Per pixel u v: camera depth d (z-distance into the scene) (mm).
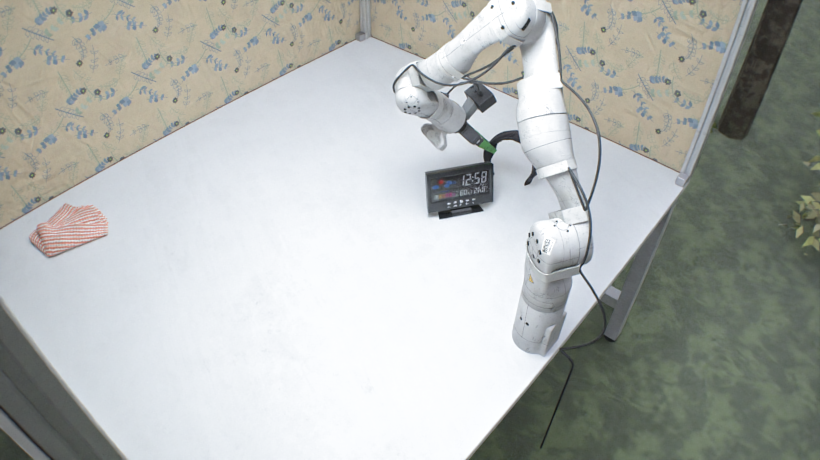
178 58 1659
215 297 1312
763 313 2256
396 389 1154
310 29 2006
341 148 1713
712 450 1843
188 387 1145
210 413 1105
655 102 1591
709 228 2608
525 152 1051
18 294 1301
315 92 1933
